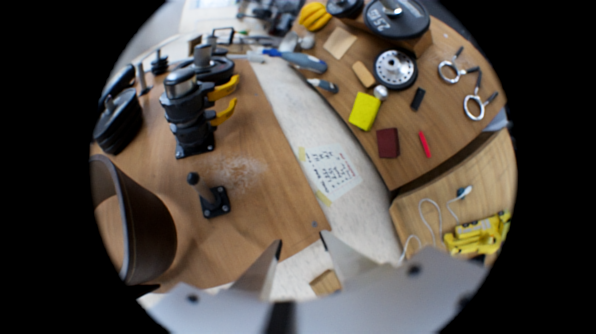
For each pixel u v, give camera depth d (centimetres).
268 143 25.2
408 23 6.6
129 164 7.7
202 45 13.8
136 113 8.6
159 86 16.8
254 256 14.1
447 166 19.8
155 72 14.8
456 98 10.6
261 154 23.2
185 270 7.9
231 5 76.5
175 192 12.6
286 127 32.7
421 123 20.8
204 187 9.9
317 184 27.4
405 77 18.5
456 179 13.9
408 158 25.8
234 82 15.7
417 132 22.3
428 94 16.7
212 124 17.7
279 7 100.2
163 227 6.8
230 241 13.8
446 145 16.3
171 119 9.8
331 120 45.6
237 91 29.7
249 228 16.0
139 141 10.4
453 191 14.7
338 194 28.5
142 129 11.4
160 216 7.0
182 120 10.7
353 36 24.9
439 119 16.4
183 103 9.2
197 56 15.2
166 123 15.6
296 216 20.1
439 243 16.4
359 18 16.0
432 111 17.4
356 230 25.6
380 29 12.0
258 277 5.7
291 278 15.4
